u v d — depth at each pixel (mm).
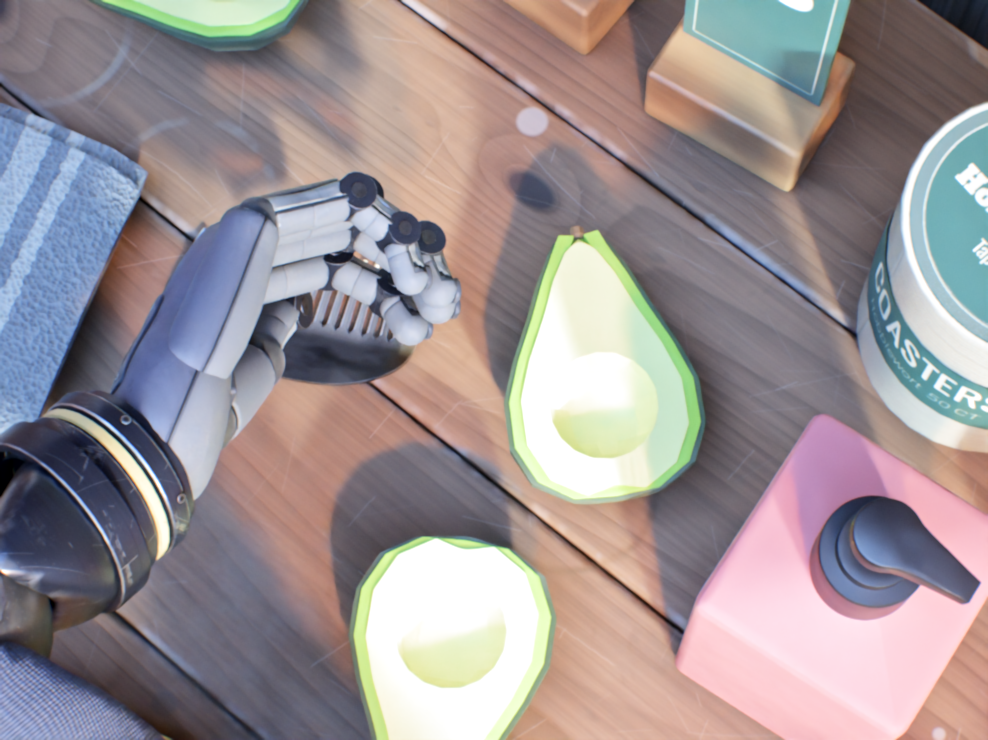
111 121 773
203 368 585
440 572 674
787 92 724
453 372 735
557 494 684
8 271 727
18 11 792
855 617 560
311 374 733
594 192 755
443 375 734
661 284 742
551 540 713
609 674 697
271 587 712
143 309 748
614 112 766
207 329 588
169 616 710
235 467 727
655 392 692
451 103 770
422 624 683
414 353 737
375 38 780
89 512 549
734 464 719
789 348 732
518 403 693
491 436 726
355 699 698
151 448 569
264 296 609
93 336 745
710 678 665
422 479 722
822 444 589
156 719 698
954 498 583
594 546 712
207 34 746
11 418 711
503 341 738
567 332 700
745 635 573
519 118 766
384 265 679
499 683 661
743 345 733
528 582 672
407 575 674
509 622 668
